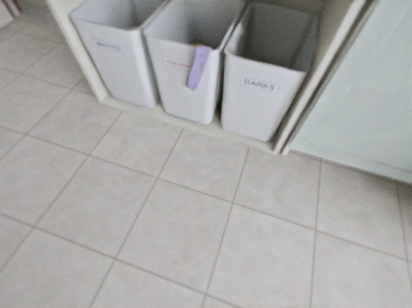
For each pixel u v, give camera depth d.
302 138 0.816
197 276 0.698
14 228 0.748
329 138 0.784
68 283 0.672
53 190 0.827
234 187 0.869
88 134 0.972
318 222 0.810
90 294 0.659
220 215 0.807
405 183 0.916
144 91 0.949
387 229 0.809
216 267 0.715
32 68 1.185
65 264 0.698
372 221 0.822
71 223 0.766
